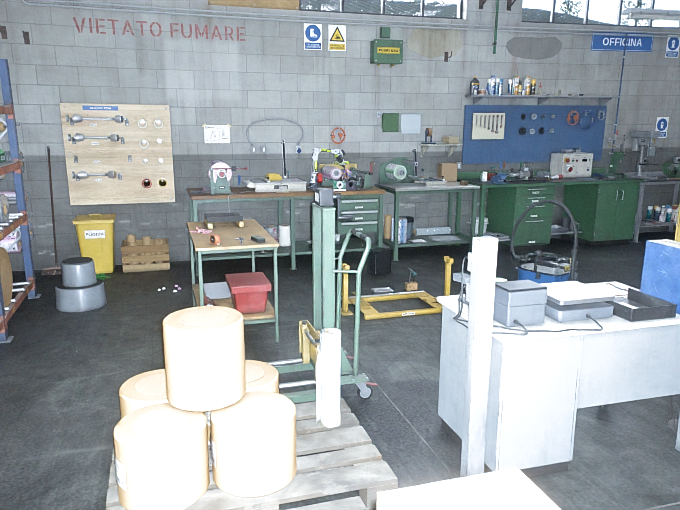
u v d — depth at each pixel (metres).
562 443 2.851
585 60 8.177
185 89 6.774
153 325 4.927
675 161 8.929
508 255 7.532
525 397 2.729
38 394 3.702
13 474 2.880
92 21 6.367
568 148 8.377
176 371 2.493
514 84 7.728
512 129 8.059
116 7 6.403
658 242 3.034
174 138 6.853
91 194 6.707
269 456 2.426
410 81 7.522
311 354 3.830
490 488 1.168
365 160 7.576
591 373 2.830
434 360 4.222
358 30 7.195
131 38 6.507
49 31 6.276
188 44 6.682
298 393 3.493
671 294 2.955
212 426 2.473
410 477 2.844
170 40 6.621
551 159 8.293
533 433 2.788
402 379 3.910
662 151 8.877
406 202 7.868
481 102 7.867
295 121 7.211
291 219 6.650
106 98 6.562
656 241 3.059
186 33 6.652
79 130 6.532
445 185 7.378
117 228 6.888
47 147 6.498
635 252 7.725
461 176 7.983
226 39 6.785
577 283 3.030
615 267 6.933
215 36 6.744
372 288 6.027
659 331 2.894
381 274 6.538
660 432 3.282
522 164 8.249
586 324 2.767
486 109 7.884
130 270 6.623
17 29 6.193
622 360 2.868
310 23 7.015
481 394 2.648
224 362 2.501
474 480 1.193
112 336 4.678
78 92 6.472
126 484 2.338
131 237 6.766
